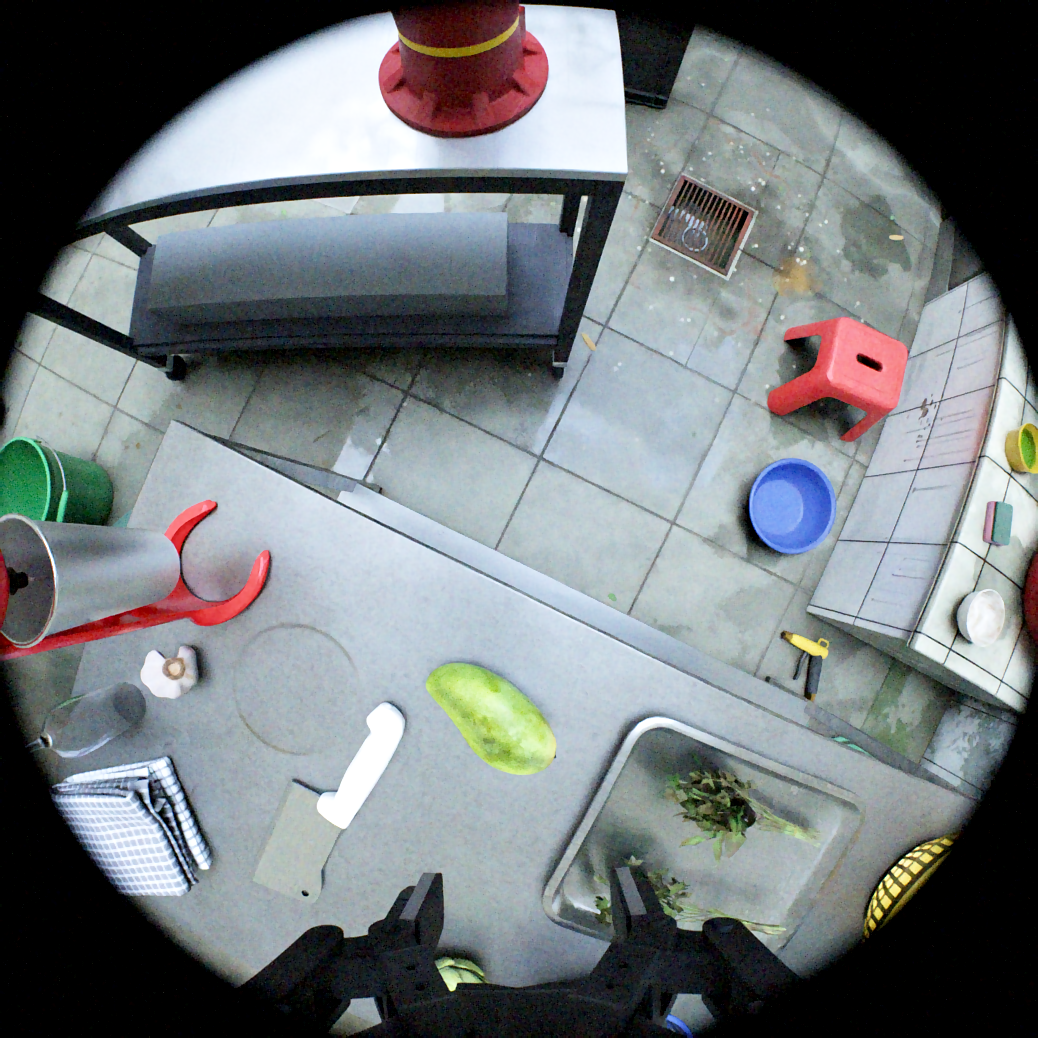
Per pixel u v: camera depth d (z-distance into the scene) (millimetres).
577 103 498
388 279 920
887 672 1255
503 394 1244
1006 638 833
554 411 1245
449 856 488
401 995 88
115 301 1235
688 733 468
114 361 1237
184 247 917
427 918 140
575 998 84
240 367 1239
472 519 1245
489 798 488
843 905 491
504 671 487
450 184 528
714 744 469
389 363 1242
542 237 1021
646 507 1248
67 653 883
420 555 486
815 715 1008
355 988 113
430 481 1244
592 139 499
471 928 489
